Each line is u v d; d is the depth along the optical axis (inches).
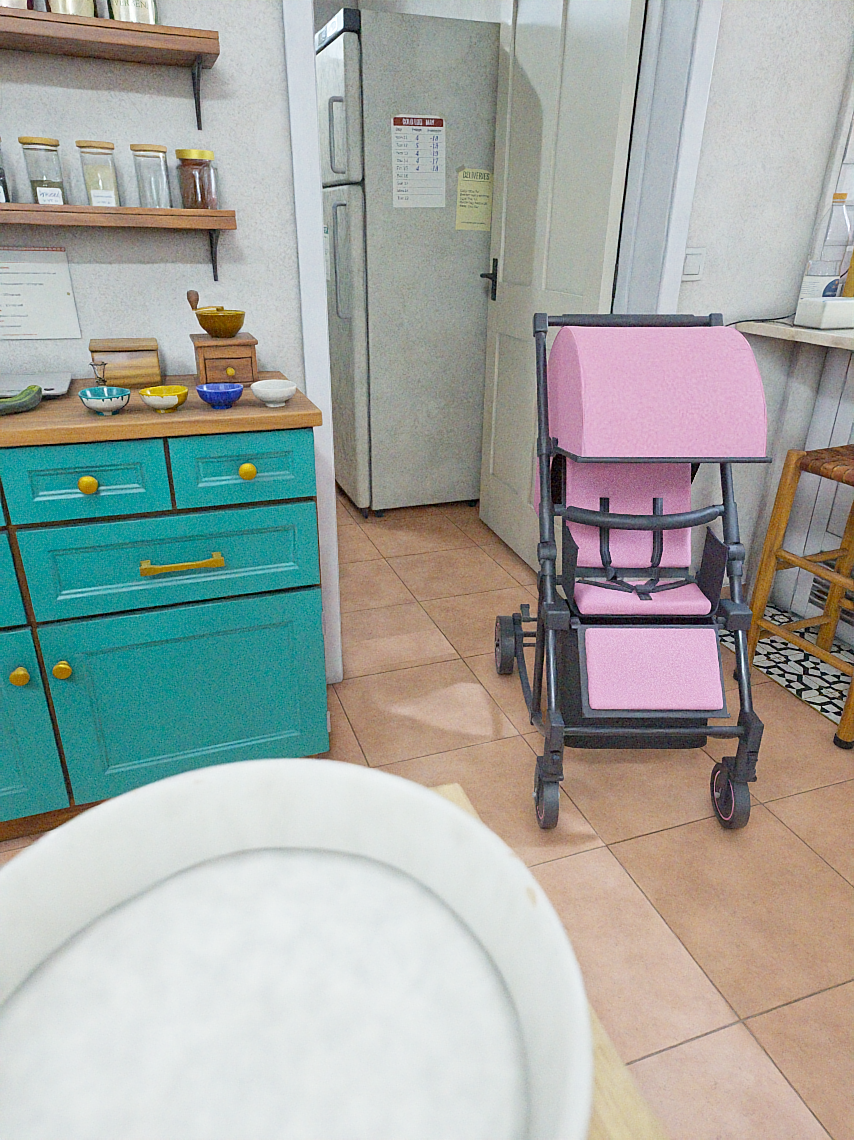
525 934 12.56
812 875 61.59
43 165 55.35
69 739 59.78
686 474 67.92
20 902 12.96
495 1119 11.06
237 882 14.88
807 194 84.33
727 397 57.00
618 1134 13.06
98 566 55.53
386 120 109.58
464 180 116.32
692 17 71.81
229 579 59.08
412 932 13.92
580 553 67.59
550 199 97.58
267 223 65.88
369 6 171.20
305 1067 11.85
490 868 13.52
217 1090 11.40
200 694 62.38
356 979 13.19
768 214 83.65
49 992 12.81
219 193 62.14
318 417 55.90
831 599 89.11
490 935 13.45
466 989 12.90
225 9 59.35
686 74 73.34
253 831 15.44
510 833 65.07
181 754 63.85
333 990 13.05
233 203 64.44
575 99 89.77
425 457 131.91
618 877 60.91
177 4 58.27
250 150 63.40
